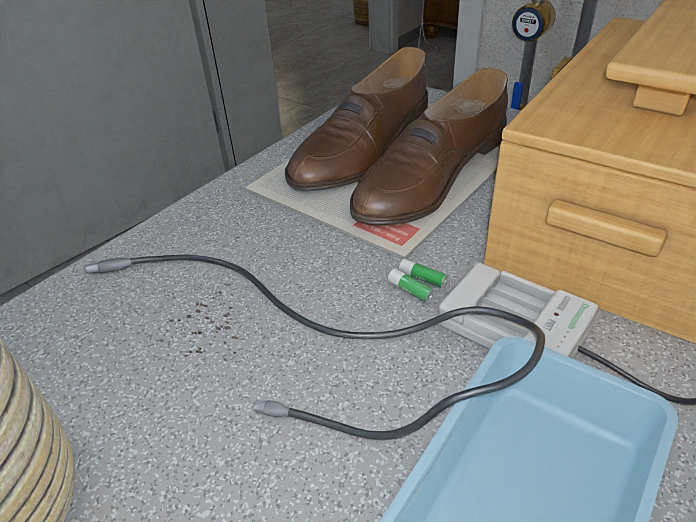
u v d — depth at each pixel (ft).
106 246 2.095
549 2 4.160
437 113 2.421
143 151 6.897
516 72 4.795
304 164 2.229
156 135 6.937
